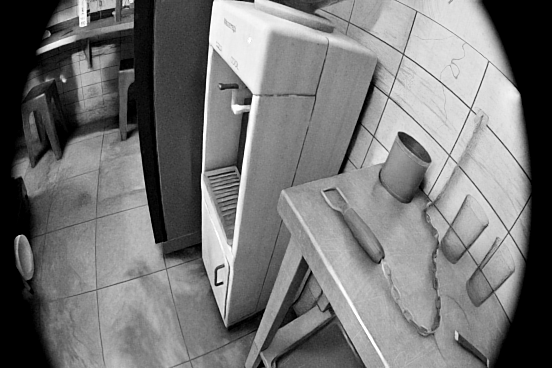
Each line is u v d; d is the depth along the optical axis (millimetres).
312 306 955
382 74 516
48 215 982
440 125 406
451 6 307
